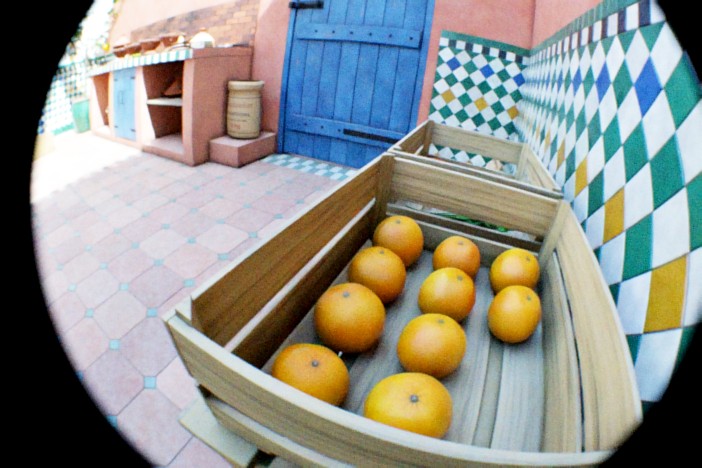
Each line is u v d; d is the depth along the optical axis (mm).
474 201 458
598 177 446
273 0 1865
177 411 504
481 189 448
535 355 320
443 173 460
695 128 169
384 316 308
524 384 279
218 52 1737
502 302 334
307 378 213
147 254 1007
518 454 96
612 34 385
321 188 1820
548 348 308
